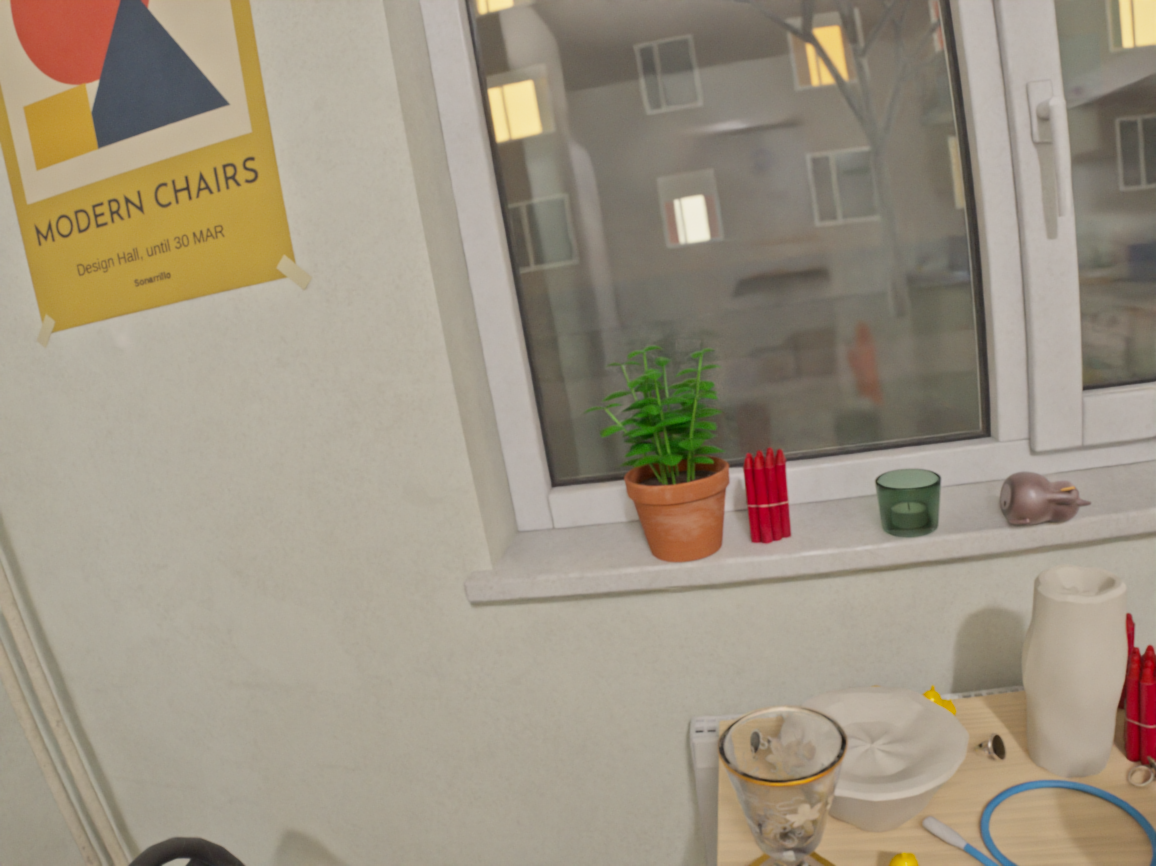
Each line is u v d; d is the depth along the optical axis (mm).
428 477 859
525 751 937
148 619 998
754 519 813
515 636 894
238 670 989
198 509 931
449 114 866
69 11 787
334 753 997
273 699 991
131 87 798
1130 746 570
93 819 1047
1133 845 491
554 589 835
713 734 805
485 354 935
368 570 906
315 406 862
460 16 834
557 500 969
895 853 544
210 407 888
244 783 1049
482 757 952
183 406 895
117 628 1015
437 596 898
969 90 763
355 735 981
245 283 837
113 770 1103
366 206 790
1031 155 745
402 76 767
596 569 827
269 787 1041
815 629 826
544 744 929
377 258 803
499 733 937
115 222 846
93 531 976
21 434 958
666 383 848
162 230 838
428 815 997
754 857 573
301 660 963
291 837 1063
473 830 990
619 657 877
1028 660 586
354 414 856
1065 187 705
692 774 904
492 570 873
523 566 870
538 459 959
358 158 778
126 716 1061
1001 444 853
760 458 806
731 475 922
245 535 927
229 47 767
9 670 1006
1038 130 729
